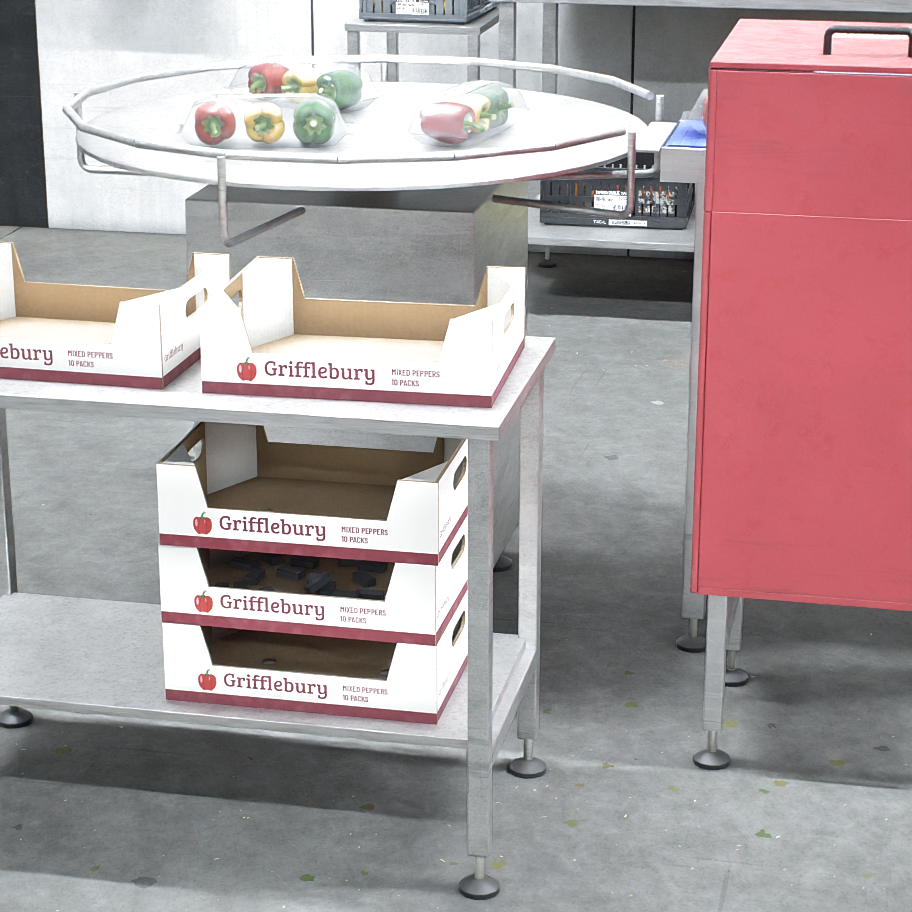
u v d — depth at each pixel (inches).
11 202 280.32
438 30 232.31
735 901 122.60
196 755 139.65
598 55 259.08
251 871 125.77
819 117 123.41
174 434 201.06
